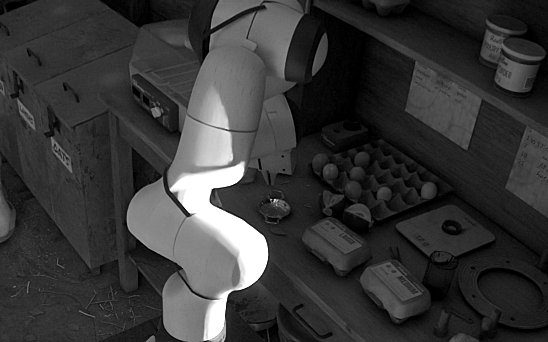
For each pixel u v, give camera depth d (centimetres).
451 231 174.9
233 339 145.4
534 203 169.2
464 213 182.4
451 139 184.6
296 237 175.0
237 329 147.4
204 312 119.9
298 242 173.7
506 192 175.9
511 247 176.2
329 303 158.9
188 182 106.0
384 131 206.1
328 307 158.3
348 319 155.6
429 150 193.6
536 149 162.4
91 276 288.2
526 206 172.0
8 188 330.3
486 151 176.3
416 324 155.3
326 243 162.9
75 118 238.1
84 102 244.1
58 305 276.5
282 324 204.6
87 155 246.8
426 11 174.1
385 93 199.3
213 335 125.8
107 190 262.0
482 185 182.0
